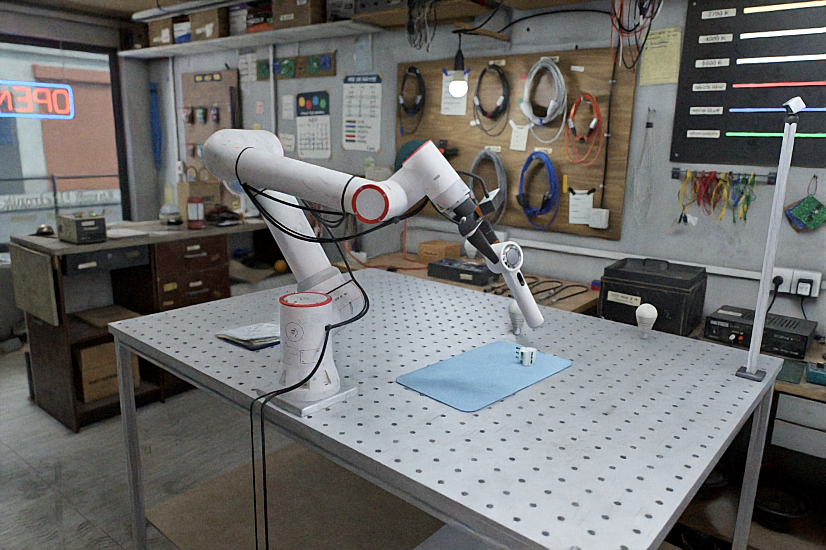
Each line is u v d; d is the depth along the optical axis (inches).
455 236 124.38
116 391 126.03
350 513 80.10
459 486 40.21
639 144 98.25
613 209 101.98
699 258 95.31
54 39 167.55
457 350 65.85
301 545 73.66
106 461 107.84
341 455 46.54
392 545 74.02
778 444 71.46
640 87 96.71
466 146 118.33
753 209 89.46
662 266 93.50
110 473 104.11
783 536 79.07
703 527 80.56
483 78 113.51
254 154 49.45
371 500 83.05
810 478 90.50
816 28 80.59
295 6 128.14
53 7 164.09
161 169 192.55
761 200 88.62
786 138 54.93
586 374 59.90
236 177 50.36
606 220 102.08
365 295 56.74
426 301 85.16
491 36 105.00
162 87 184.44
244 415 126.53
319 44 139.83
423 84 120.19
